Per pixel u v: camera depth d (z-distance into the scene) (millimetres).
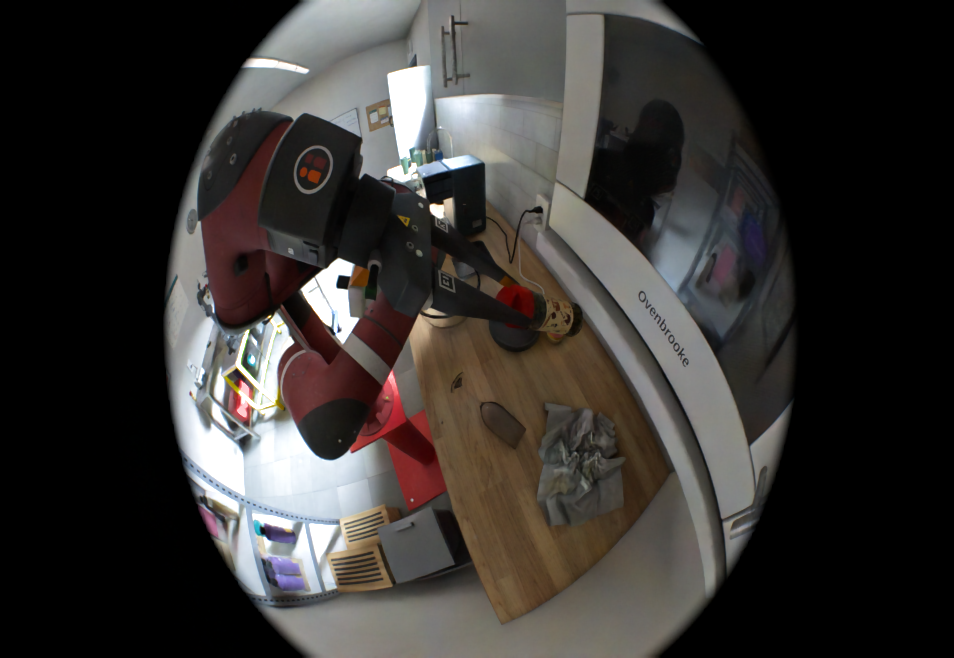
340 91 1953
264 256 122
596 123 112
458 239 211
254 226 68
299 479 1075
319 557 711
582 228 173
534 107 553
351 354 315
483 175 808
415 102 1491
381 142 3031
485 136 953
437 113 1593
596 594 205
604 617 130
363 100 2317
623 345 159
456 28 268
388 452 1297
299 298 318
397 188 403
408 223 151
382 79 2215
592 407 538
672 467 377
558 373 602
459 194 820
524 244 945
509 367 620
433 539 676
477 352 651
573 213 178
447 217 997
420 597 534
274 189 55
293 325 251
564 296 765
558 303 277
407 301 140
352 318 1966
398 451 1292
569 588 284
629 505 374
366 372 322
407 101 1450
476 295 184
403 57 2077
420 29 1148
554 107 477
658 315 118
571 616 184
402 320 379
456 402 568
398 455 1277
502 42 196
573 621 167
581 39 73
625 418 507
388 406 644
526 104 580
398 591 629
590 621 141
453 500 432
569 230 191
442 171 728
